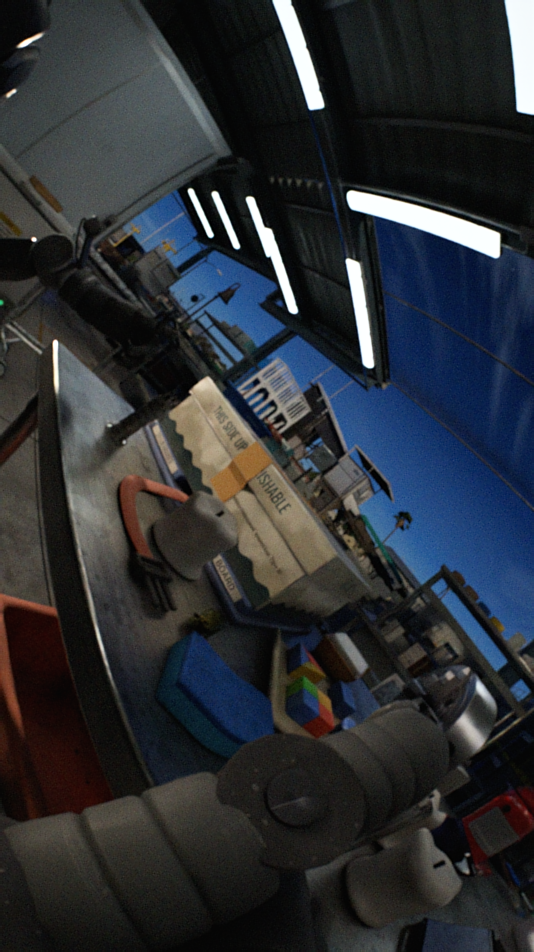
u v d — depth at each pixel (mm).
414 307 2823
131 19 1147
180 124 2016
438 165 1594
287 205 3334
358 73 1400
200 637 258
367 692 679
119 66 1439
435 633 12254
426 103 1267
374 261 2911
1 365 1681
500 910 221
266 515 457
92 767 610
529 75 590
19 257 387
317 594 476
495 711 403
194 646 241
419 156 1658
